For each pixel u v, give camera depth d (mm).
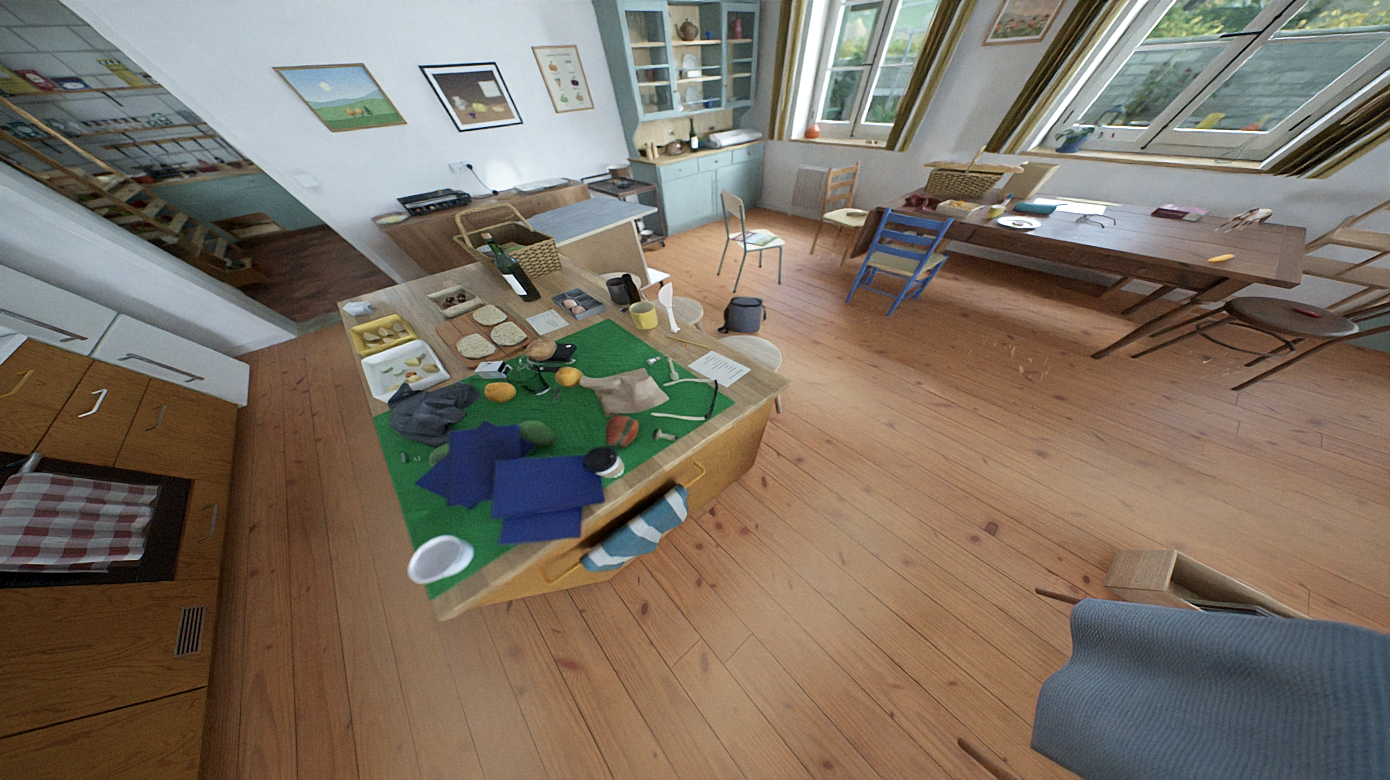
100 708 829
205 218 3787
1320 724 455
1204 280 1452
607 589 1204
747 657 1046
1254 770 465
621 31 2289
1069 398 1727
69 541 953
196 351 1983
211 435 1627
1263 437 1505
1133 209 1874
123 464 1256
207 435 1611
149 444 1379
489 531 606
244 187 3806
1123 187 2113
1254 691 527
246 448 1777
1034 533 1264
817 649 1051
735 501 1419
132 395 1478
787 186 3772
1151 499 1333
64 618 889
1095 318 2202
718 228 3758
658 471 680
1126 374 1827
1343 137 1533
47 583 911
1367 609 1051
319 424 1877
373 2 1780
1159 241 1575
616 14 2224
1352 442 1464
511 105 2399
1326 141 1532
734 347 1303
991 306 2365
